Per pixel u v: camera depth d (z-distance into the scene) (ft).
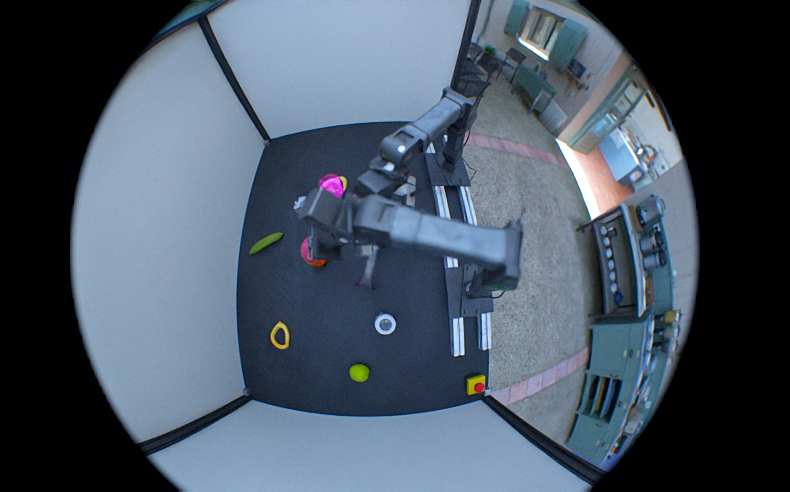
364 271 2.390
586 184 5.945
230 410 1.345
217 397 1.298
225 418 1.163
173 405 0.605
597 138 4.920
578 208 5.529
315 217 0.977
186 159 1.222
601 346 3.258
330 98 2.442
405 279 2.366
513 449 0.792
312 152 2.887
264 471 0.617
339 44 1.504
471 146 6.014
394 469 0.909
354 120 2.995
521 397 3.823
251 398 1.852
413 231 0.908
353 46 1.568
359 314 2.257
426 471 0.840
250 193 2.704
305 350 2.125
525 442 0.809
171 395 0.651
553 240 5.121
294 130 2.979
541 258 4.958
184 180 1.264
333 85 2.199
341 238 1.216
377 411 1.921
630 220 2.597
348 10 0.985
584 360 3.893
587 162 6.491
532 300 4.629
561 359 4.041
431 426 1.562
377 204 0.971
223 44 0.822
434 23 1.186
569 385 3.692
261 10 0.603
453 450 1.063
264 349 2.099
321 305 2.278
